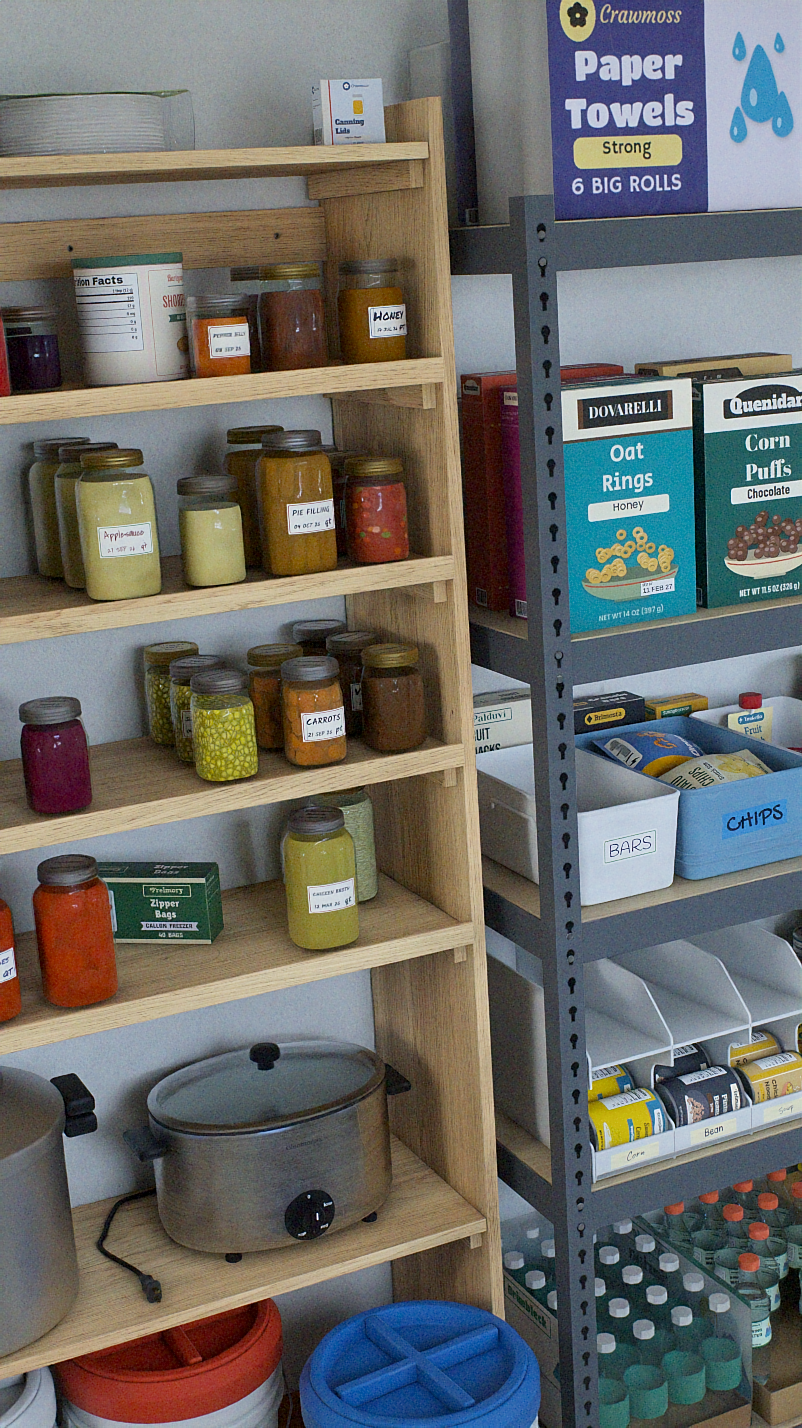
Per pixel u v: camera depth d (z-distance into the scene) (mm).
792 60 2235
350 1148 2463
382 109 2192
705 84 2191
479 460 2409
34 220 2323
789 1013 2527
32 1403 2338
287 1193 2426
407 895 2545
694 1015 2556
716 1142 2516
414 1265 2782
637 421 2255
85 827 2141
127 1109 2625
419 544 2365
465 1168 2552
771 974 2636
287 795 2246
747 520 2365
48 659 2444
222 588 2156
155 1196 2627
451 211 2405
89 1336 2290
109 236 2343
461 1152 2555
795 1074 2567
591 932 2333
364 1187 2493
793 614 2373
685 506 2311
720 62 2193
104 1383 2379
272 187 2450
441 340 2222
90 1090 2594
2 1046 2149
